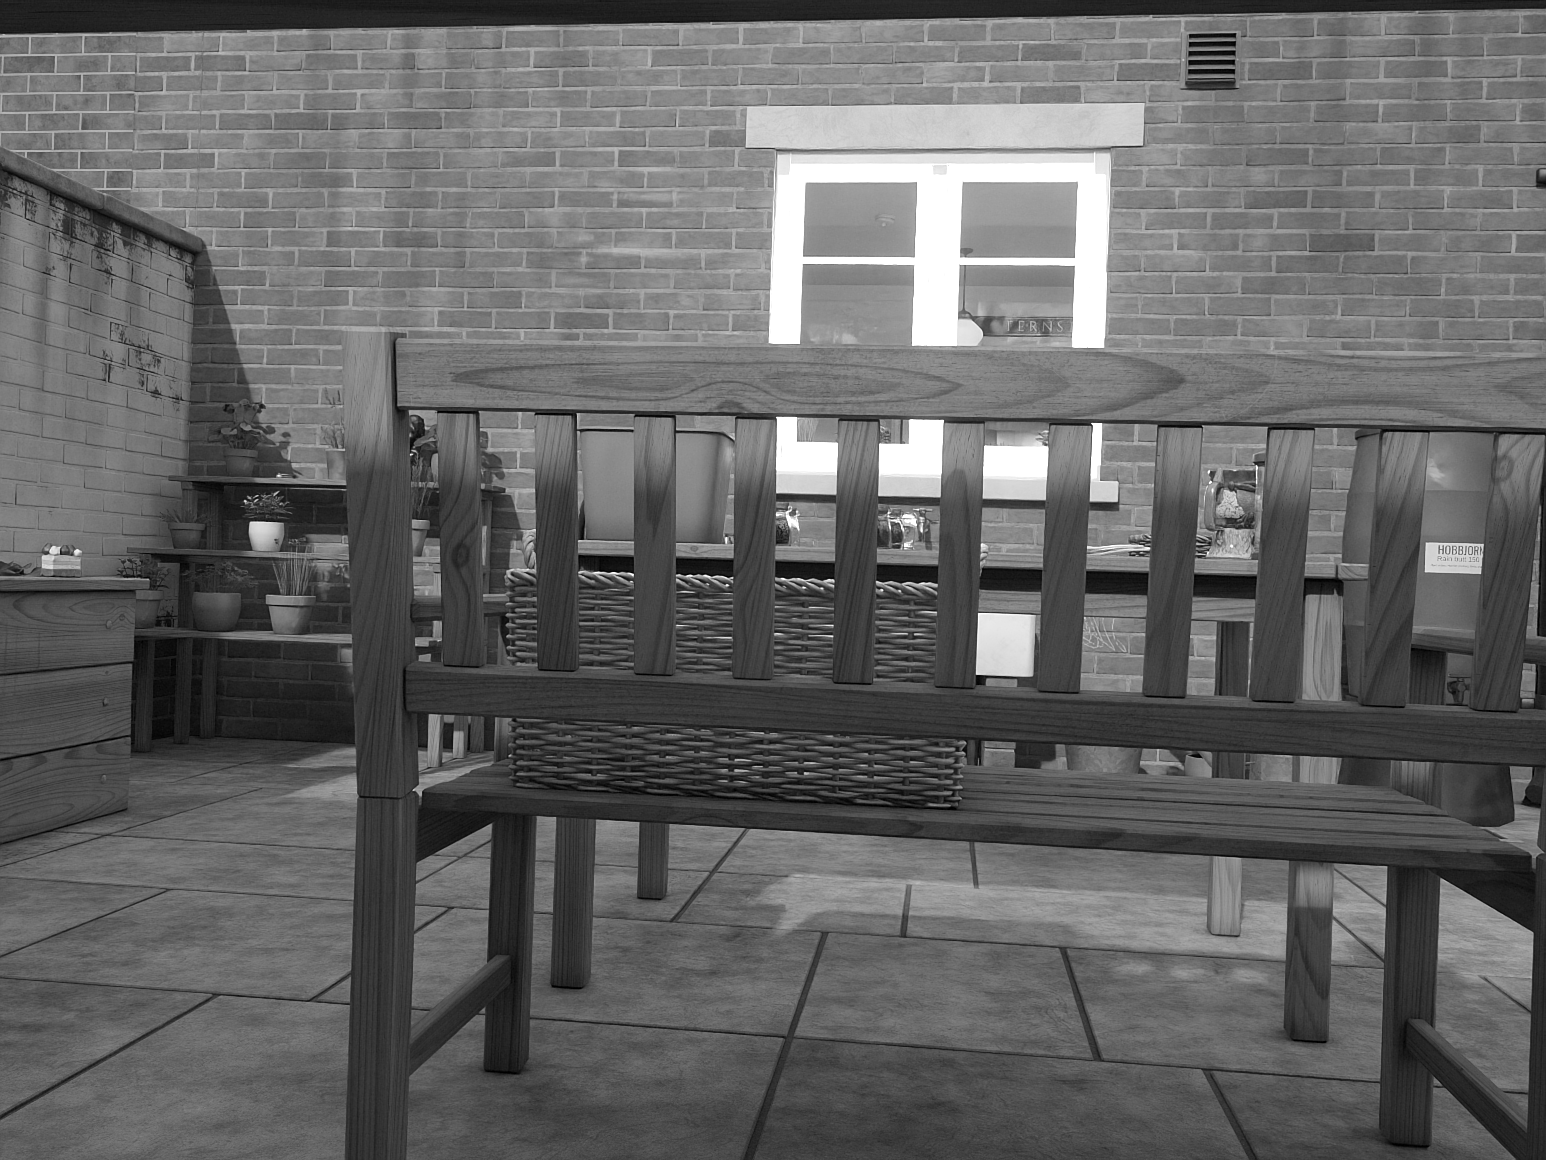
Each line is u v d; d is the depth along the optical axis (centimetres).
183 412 516.8
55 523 444.7
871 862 327.1
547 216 503.7
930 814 139.8
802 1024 206.4
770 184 493.4
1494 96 463.2
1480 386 121.0
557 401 131.8
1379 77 468.1
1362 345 468.0
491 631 505.4
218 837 330.4
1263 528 126.1
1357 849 132.5
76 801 339.6
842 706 132.8
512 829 182.0
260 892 276.8
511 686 136.8
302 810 370.1
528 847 182.9
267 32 517.8
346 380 133.1
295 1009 205.3
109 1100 168.6
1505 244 462.5
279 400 516.1
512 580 146.5
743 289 494.5
